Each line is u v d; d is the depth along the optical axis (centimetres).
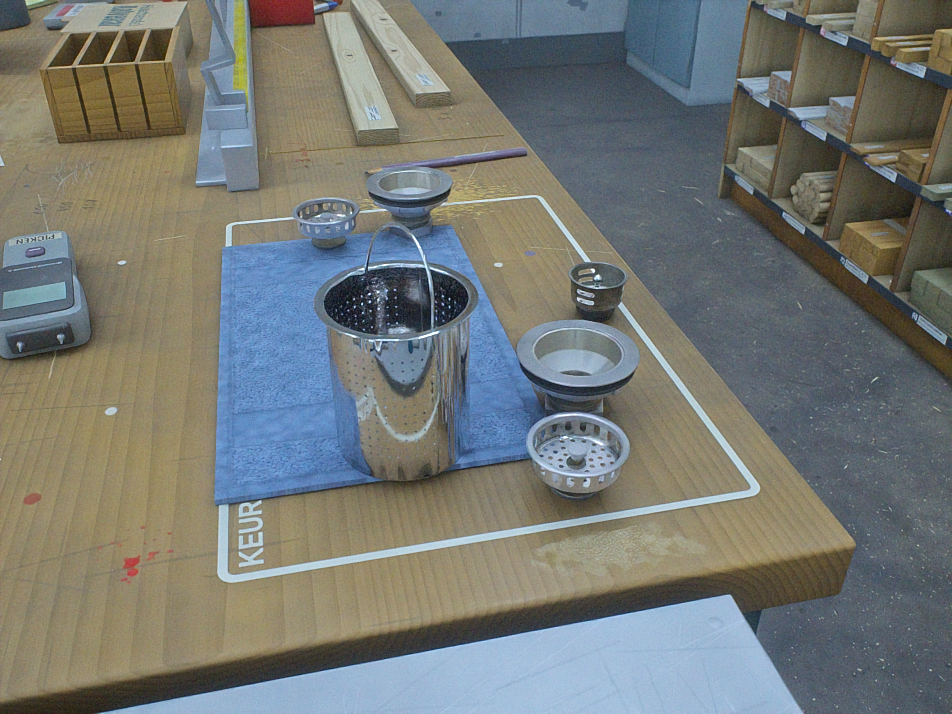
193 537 44.9
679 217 297.2
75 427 52.6
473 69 453.0
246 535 45.0
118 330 62.1
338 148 93.7
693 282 257.9
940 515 174.9
